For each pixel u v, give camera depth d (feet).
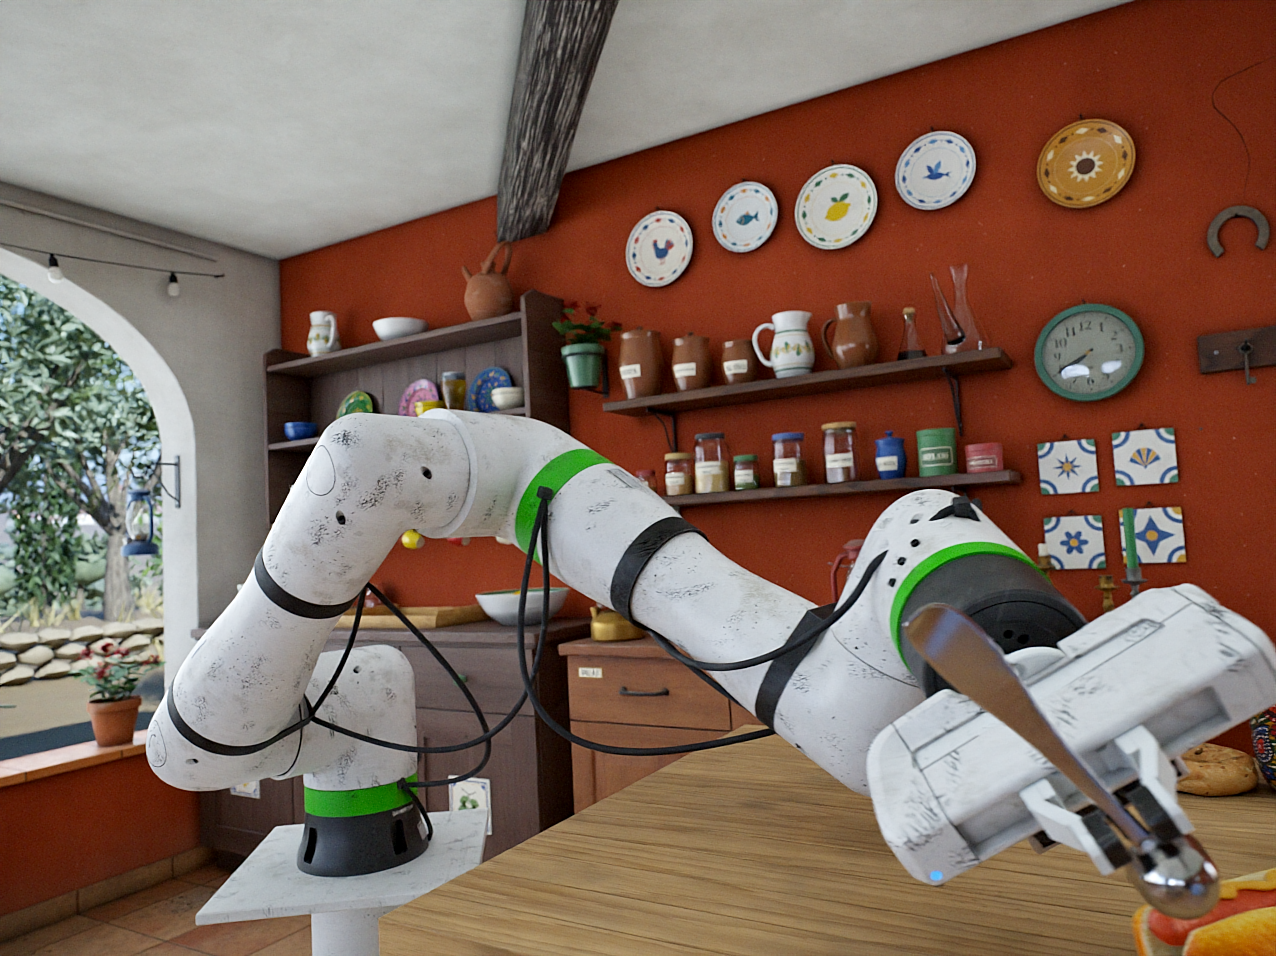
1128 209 7.164
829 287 8.402
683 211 9.224
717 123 8.986
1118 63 7.238
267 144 8.928
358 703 3.406
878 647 2.024
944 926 1.705
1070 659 1.511
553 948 1.698
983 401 7.671
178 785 3.059
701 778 2.821
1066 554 7.278
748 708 2.322
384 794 3.462
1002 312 7.618
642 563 2.500
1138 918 1.416
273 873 3.432
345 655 3.064
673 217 9.199
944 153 7.894
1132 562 6.203
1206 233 6.888
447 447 2.616
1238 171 6.798
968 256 7.776
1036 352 7.293
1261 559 6.639
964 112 7.836
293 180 9.821
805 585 8.418
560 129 7.613
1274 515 6.609
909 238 8.040
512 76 7.872
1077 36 7.399
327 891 3.221
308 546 2.538
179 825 10.563
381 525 2.521
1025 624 1.625
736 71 7.988
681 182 9.248
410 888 3.208
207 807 10.575
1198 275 6.905
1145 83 7.135
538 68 6.616
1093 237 7.285
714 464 8.404
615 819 2.457
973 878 1.926
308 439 10.951
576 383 9.138
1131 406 7.104
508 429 2.814
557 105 7.188
